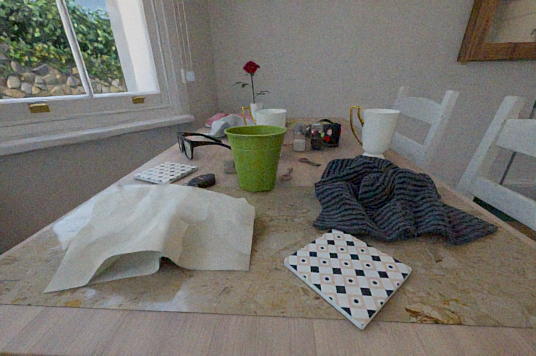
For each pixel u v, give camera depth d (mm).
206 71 1406
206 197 322
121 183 490
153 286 243
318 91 1600
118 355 183
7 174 712
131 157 988
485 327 198
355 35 1449
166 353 184
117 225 313
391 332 195
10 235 751
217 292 234
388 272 242
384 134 538
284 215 362
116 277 253
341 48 1483
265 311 214
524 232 1504
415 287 235
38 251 296
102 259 275
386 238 289
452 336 191
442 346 185
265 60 1539
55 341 194
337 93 1598
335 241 289
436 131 749
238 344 189
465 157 1732
